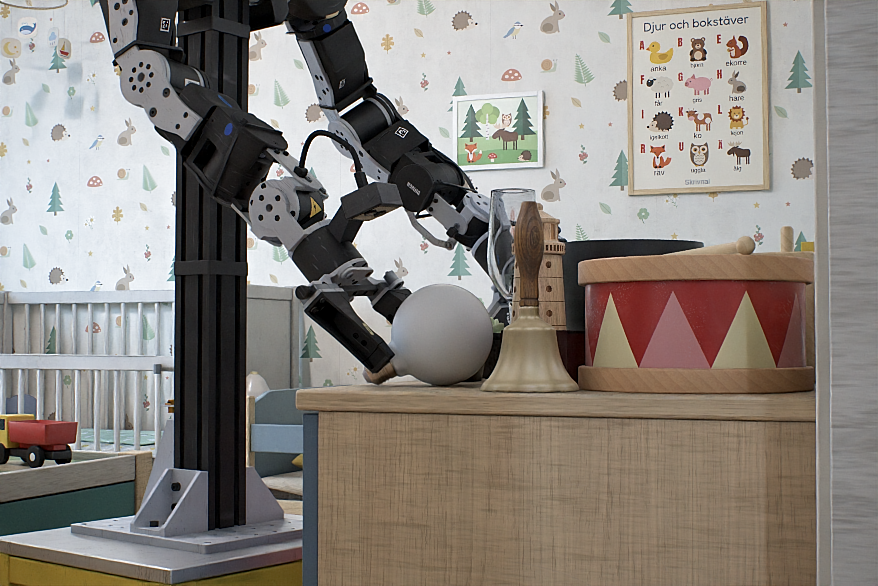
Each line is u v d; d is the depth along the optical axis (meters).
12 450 2.406
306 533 1.080
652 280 1.004
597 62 3.878
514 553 1.008
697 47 3.755
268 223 1.211
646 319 1.010
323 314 1.153
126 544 1.404
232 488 1.476
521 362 1.031
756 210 3.687
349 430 1.065
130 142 4.496
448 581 1.027
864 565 0.778
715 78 3.732
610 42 3.865
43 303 4.552
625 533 0.976
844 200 0.791
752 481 0.942
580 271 1.079
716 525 0.950
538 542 1.001
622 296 1.026
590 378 1.051
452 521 1.028
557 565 0.995
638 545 0.972
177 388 1.482
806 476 0.928
